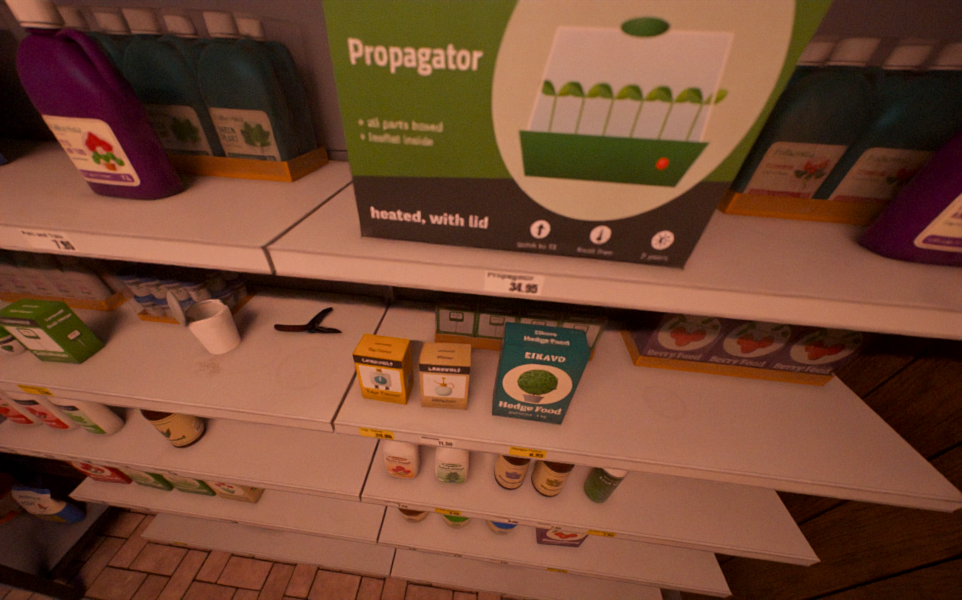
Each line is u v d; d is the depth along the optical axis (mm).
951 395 619
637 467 589
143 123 446
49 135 752
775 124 461
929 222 383
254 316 853
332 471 877
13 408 893
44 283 814
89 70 392
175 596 1356
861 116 437
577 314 694
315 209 487
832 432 639
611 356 785
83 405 853
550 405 594
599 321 699
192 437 908
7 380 661
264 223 431
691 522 811
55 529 1363
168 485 1142
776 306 350
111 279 847
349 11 271
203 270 772
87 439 922
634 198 331
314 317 846
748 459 587
